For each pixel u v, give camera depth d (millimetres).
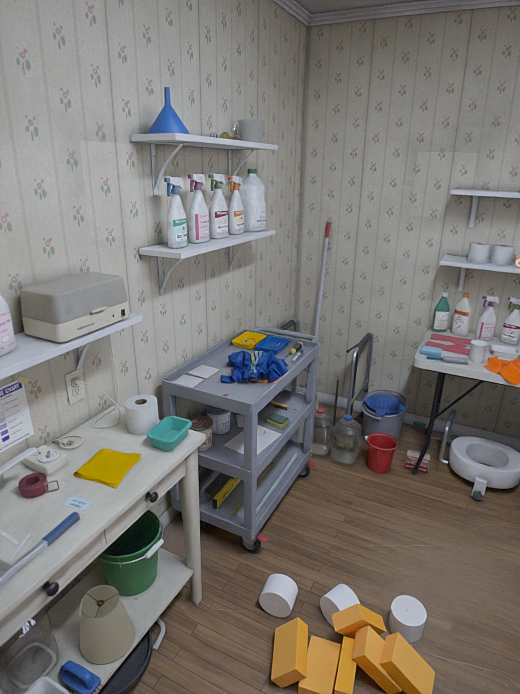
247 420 1738
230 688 1490
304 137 2827
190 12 1690
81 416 1583
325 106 2707
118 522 1252
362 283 2968
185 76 1739
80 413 1576
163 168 1659
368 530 2190
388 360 3059
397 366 3043
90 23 1309
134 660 1494
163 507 2166
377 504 2365
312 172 2878
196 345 2173
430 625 1713
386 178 2684
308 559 2020
